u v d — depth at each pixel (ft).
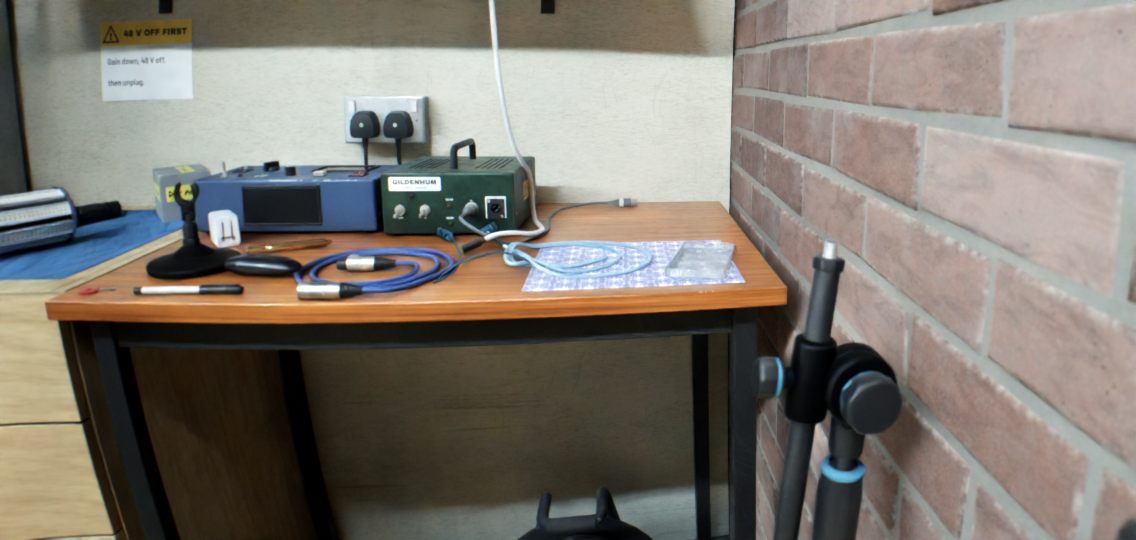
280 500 3.348
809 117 2.630
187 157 3.259
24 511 1.739
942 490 1.544
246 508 2.933
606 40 4.066
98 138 3.008
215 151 3.324
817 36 2.539
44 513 1.764
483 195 3.102
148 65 3.077
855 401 1.402
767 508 3.514
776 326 3.209
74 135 2.941
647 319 2.594
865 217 2.056
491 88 3.874
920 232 1.664
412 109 3.601
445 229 3.068
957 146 1.484
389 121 3.495
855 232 2.131
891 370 1.514
